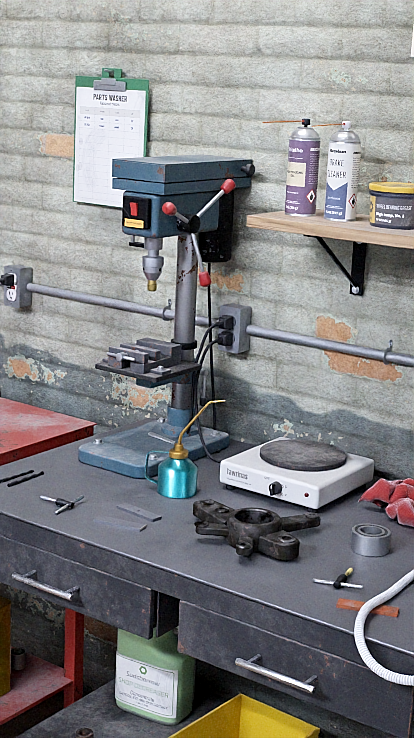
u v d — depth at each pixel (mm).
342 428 2669
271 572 2083
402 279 2517
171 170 2442
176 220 2522
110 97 2864
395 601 1991
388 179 2498
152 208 2468
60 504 2339
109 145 2890
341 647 1903
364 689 1894
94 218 2995
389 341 2549
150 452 2598
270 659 1995
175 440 2690
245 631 2016
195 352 2874
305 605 1960
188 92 2754
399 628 1894
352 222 2391
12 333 3235
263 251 2711
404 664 1839
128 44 2831
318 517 2266
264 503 2414
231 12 2651
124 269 2962
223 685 3009
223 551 2164
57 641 3340
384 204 2310
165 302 2906
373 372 2597
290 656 1969
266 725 2644
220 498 2431
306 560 2141
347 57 2503
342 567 2118
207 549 2170
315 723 2858
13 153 3119
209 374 2868
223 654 2054
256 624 1997
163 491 2425
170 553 2144
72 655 3024
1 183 3160
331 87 2536
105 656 3239
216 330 2828
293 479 2380
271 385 2761
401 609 1962
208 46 2701
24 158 3099
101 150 2908
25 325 3200
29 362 3216
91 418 3118
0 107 3113
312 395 2703
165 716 2801
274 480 2400
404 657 1837
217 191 2627
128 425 2895
